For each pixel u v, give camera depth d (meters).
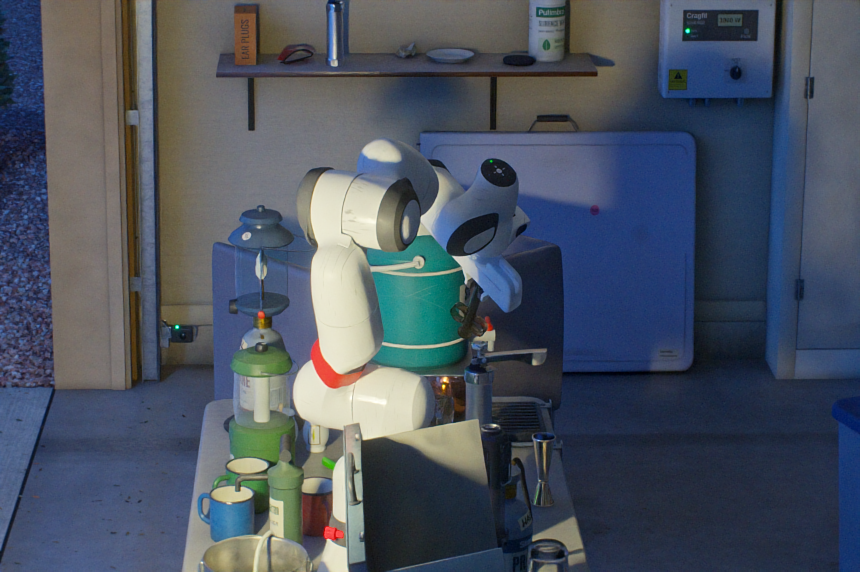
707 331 7.701
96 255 7.295
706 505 6.529
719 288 7.702
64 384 7.397
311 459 4.679
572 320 7.533
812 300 7.485
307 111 7.485
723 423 7.155
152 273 7.390
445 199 4.159
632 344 7.552
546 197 7.480
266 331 4.793
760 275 7.697
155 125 7.246
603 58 7.487
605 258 7.514
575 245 7.504
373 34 7.431
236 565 3.973
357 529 3.324
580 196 7.485
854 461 5.869
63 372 7.386
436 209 4.160
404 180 3.816
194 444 6.949
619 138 7.468
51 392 7.387
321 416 3.959
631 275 7.525
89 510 6.460
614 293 7.529
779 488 6.654
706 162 7.591
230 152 7.507
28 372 7.572
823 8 7.245
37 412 7.200
